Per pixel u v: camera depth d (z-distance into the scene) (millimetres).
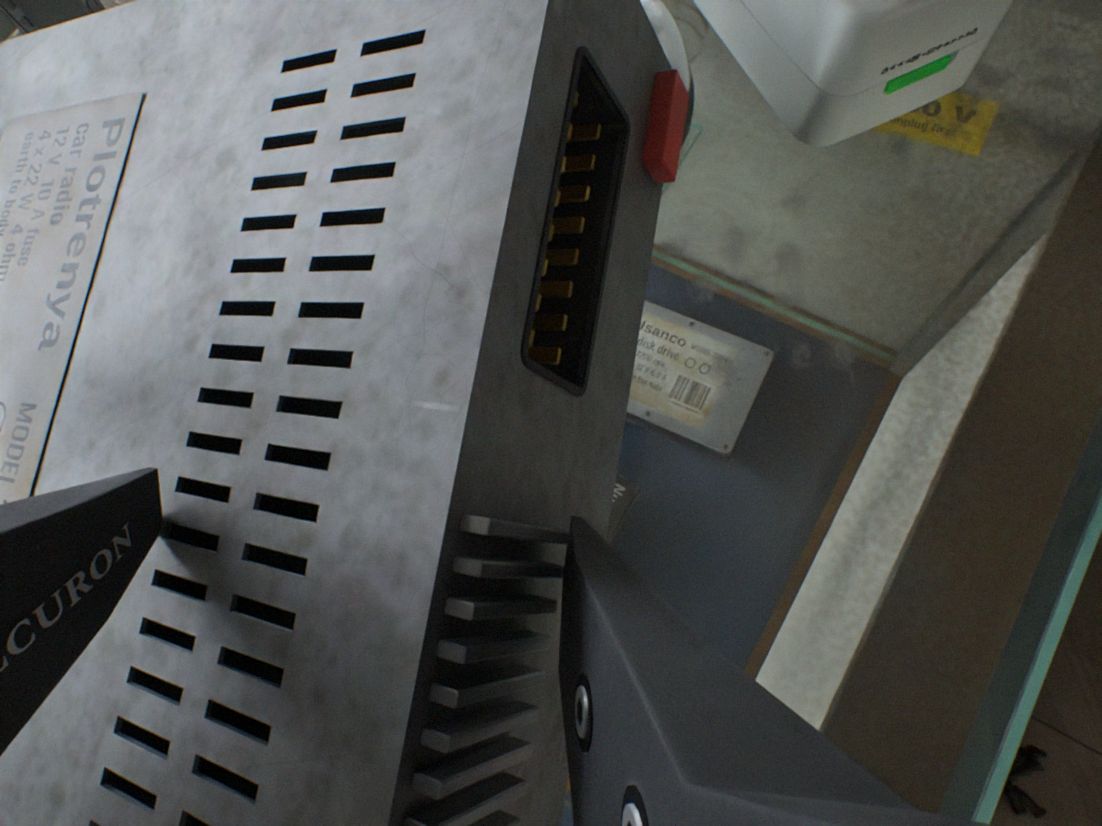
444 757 87
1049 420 225
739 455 594
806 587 529
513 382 94
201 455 106
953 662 205
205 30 131
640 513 587
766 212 552
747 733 56
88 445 120
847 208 501
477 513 89
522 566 93
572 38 101
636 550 577
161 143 129
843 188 487
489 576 86
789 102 254
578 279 117
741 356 596
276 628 92
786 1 230
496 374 91
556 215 122
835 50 221
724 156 523
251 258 111
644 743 59
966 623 208
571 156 123
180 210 122
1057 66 345
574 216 120
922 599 212
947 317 506
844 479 580
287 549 94
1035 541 214
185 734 95
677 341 606
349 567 89
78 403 124
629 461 602
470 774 85
